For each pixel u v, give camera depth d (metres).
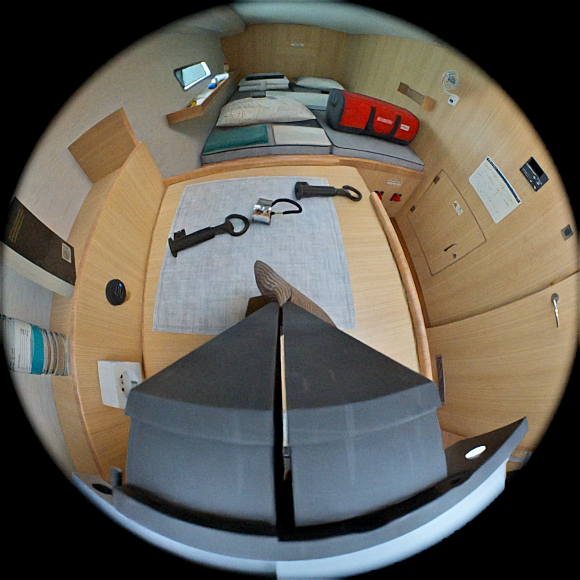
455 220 0.818
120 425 0.138
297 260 0.312
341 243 0.329
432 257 1.100
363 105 0.654
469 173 0.587
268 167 0.386
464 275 0.825
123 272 0.228
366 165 0.914
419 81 0.503
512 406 0.308
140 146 0.220
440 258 1.022
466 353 0.730
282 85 1.156
